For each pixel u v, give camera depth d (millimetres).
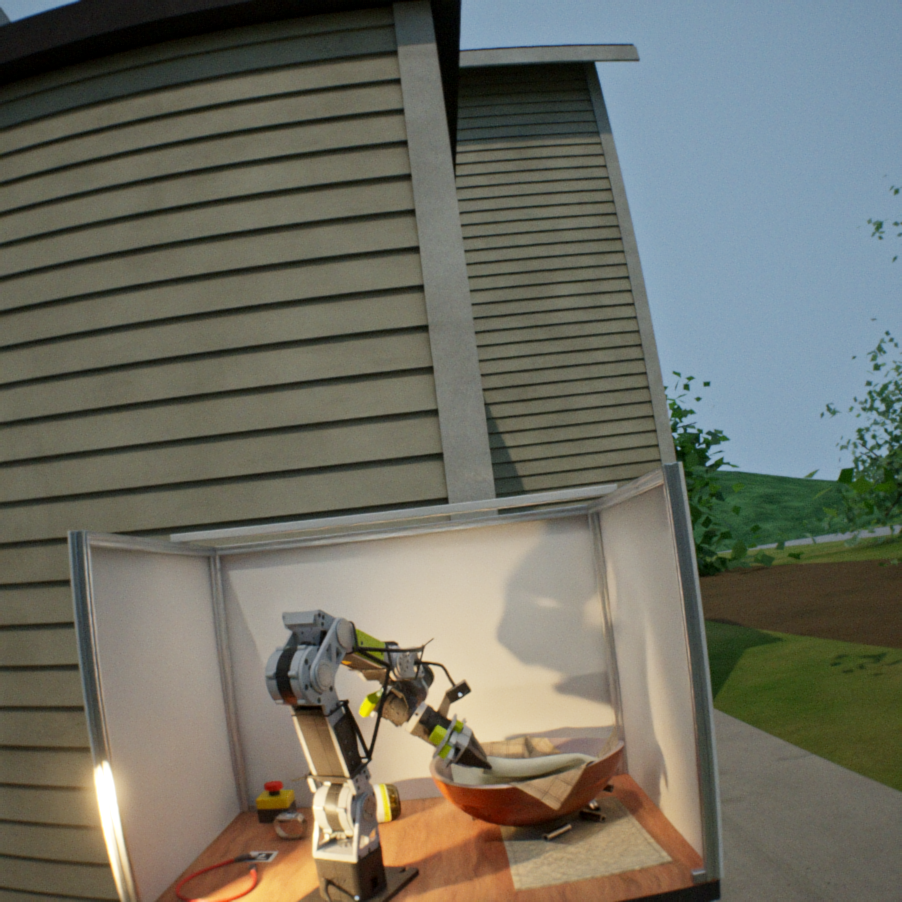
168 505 1783
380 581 1599
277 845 1273
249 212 1912
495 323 5462
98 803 1655
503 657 1573
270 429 1825
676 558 980
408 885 1048
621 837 1133
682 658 1056
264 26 2018
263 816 1417
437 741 1181
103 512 1776
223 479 1802
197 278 1885
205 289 1876
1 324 1853
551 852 1115
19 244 1895
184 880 1075
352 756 1038
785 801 2882
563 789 1116
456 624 1584
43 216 1906
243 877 1108
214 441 1816
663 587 1132
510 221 5604
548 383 5403
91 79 1990
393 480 1805
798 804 2805
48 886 1601
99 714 939
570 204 5640
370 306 1876
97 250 1885
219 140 1952
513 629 1582
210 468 1797
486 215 5603
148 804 1064
